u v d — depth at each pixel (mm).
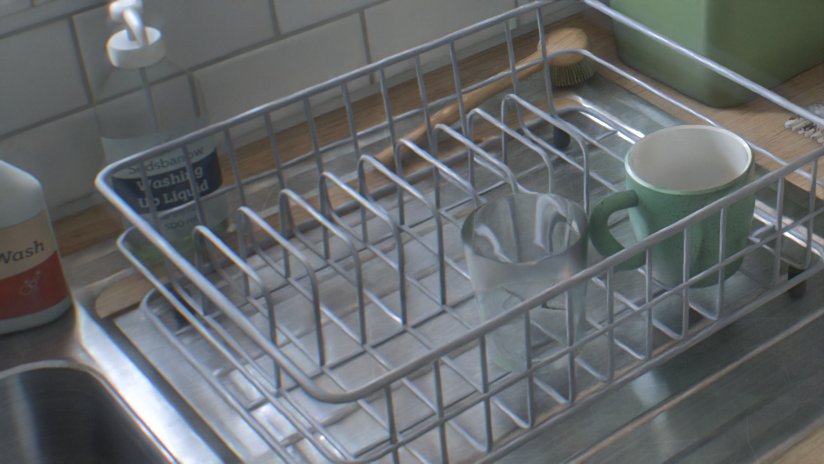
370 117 1294
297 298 1087
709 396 993
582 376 1011
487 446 906
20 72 1117
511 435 960
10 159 1135
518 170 1228
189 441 952
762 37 1284
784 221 1154
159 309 1073
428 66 1363
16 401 1021
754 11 1262
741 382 1004
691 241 1015
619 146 1258
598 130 1280
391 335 1015
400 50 1343
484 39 1403
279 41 1258
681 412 980
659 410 979
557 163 1236
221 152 1246
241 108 1254
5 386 1014
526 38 1414
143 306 1038
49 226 1033
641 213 1020
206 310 1029
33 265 1028
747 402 987
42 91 1133
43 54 1124
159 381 1005
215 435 964
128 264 1113
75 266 1111
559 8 1452
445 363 1024
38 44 1119
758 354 1028
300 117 1289
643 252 1042
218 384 968
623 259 917
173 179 1088
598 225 1009
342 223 1122
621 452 949
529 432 927
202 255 1126
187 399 995
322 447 846
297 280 1071
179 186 1092
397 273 1111
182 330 1022
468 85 1340
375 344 1008
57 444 1044
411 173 1218
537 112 1113
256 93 1259
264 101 1266
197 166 1096
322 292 1092
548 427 933
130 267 1110
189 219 1107
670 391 997
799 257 1123
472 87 1191
